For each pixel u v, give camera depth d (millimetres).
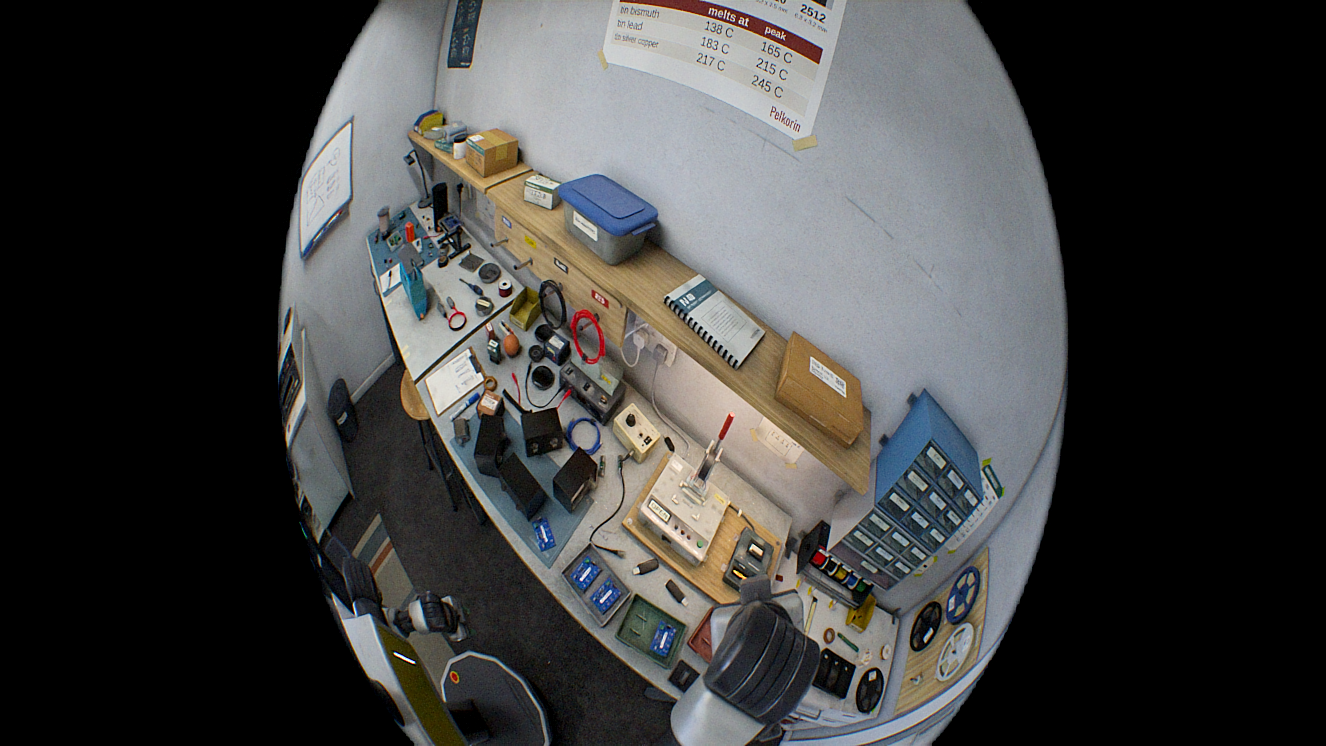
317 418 665
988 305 421
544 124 901
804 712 752
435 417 796
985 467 513
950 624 512
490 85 953
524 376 1011
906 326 587
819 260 659
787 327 765
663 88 678
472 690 694
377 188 1089
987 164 309
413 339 916
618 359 1138
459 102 1100
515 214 802
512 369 1010
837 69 464
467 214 1381
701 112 661
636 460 954
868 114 469
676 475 893
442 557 1186
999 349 420
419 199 1486
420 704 167
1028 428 355
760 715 150
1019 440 394
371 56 480
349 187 825
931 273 508
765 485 1004
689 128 693
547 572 680
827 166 568
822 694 682
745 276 775
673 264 831
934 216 461
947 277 484
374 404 1436
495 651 1029
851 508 753
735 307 772
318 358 853
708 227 775
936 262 492
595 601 664
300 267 475
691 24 570
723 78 600
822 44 455
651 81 683
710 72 607
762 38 515
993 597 314
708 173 718
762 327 777
